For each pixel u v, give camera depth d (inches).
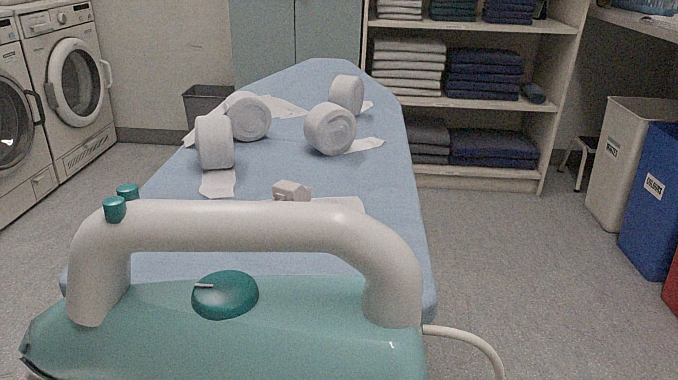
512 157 95.43
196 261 17.25
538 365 56.90
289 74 42.66
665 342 60.89
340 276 12.59
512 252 78.11
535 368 56.48
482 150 94.82
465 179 96.74
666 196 67.56
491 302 66.85
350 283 12.28
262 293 11.83
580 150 108.87
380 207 21.24
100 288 11.03
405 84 90.35
